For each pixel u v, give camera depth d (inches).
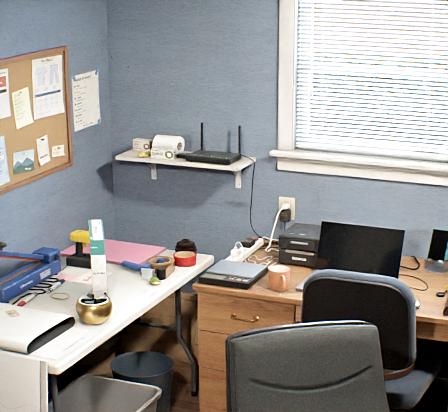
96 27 167.66
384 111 157.86
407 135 157.66
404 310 127.23
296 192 168.06
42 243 162.21
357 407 112.13
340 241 153.37
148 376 164.85
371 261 151.64
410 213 161.54
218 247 177.50
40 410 124.74
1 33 143.17
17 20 146.30
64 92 160.84
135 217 182.03
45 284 151.05
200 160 164.42
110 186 180.64
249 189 171.23
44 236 162.48
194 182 174.86
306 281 131.82
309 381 111.22
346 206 165.45
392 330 129.31
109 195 180.78
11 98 147.46
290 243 157.29
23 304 142.26
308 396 111.14
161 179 177.20
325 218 167.65
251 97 165.27
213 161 163.57
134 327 186.40
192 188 175.42
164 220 179.87
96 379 154.76
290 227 161.16
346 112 160.51
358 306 129.61
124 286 150.53
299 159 164.77
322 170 164.30
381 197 162.53
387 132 159.24
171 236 180.46
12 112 148.27
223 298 149.81
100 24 168.71
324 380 111.60
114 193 182.00
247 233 174.30
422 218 161.03
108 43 171.97
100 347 184.53
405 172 158.91
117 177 180.58
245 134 167.99
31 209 157.79
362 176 161.97
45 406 124.42
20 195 154.34
